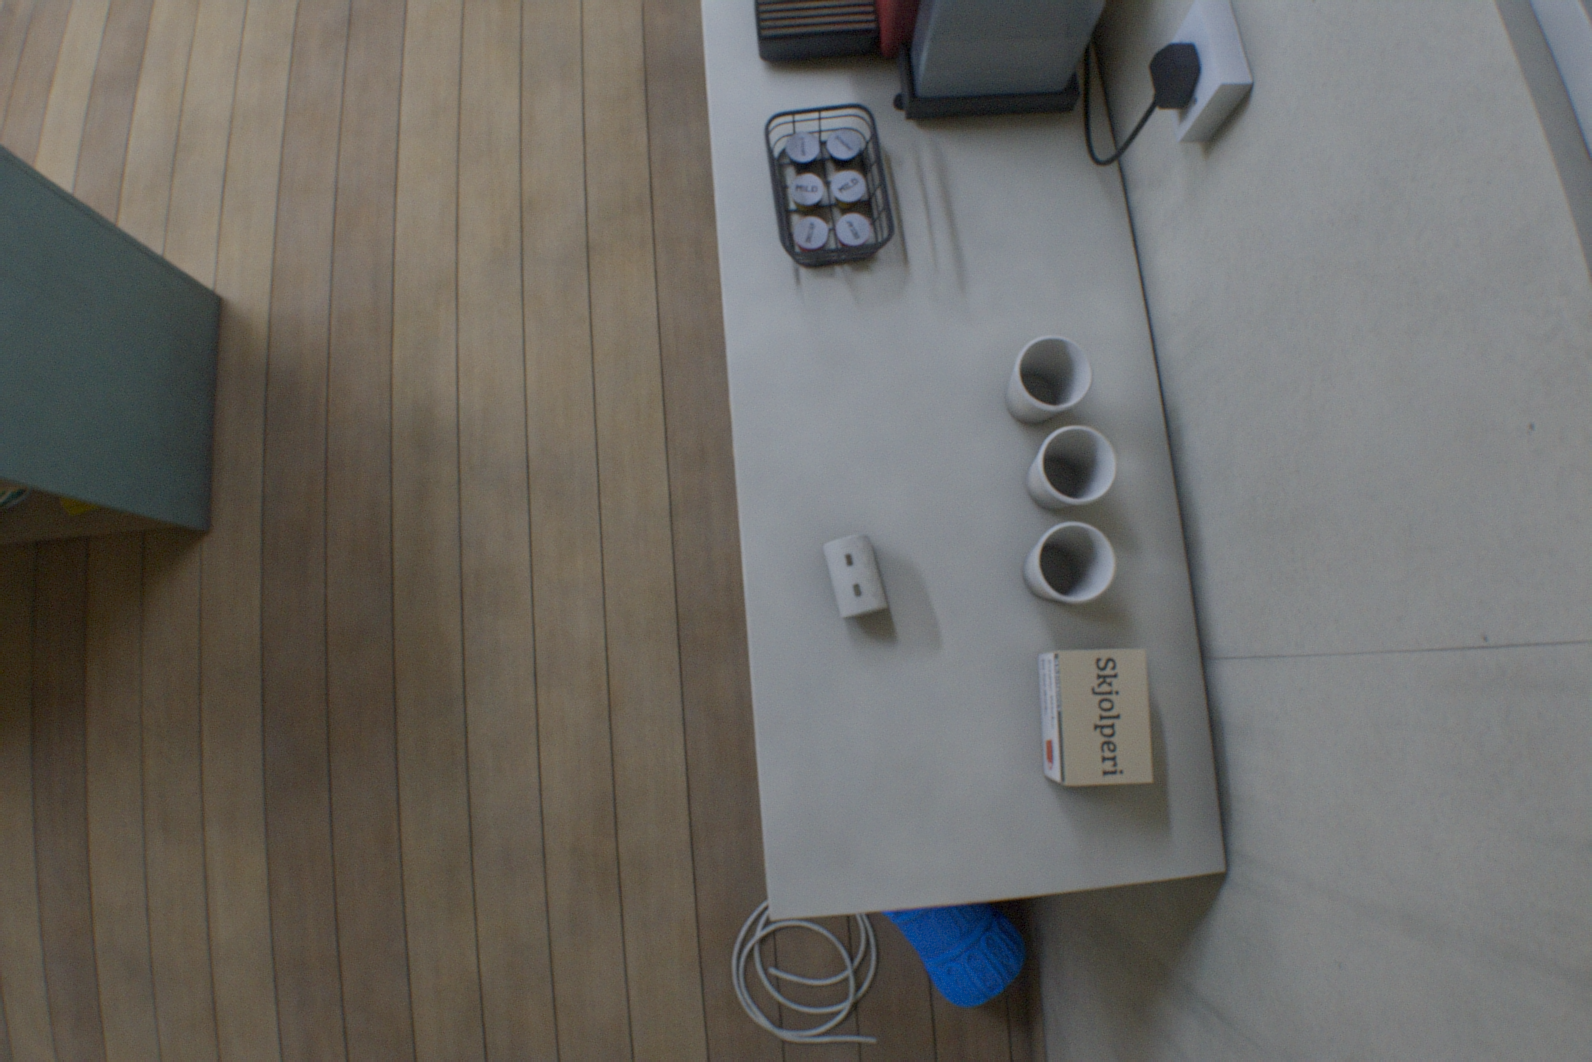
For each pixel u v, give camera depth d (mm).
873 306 899
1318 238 599
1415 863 538
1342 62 541
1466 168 447
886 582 852
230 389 1830
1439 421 496
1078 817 815
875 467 871
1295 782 688
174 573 1765
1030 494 855
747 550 858
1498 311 439
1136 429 876
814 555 857
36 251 1306
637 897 1659
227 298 1865
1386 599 561
